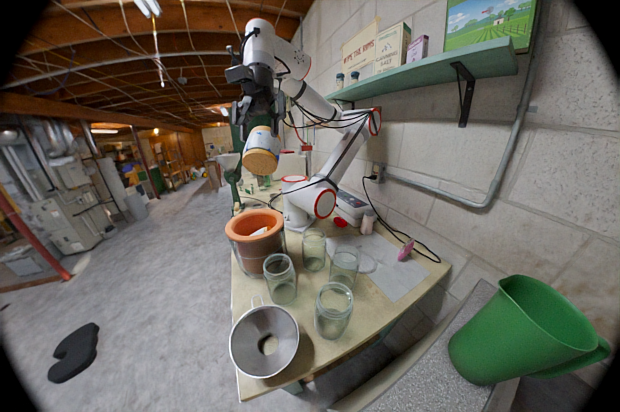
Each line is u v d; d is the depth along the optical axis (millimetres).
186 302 1131
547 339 78
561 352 66
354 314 339
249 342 254
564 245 174
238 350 228
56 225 1157
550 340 76
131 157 5499
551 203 194
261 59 261
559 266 183
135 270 1368
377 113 553
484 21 162
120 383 503
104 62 861
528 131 208
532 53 146
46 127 871
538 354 84
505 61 168
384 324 309
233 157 731
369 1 435
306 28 925
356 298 379
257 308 300
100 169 1979
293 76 375
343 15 584
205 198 3538
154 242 1883
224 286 1335
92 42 655
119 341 711
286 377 223
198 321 998
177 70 1585
